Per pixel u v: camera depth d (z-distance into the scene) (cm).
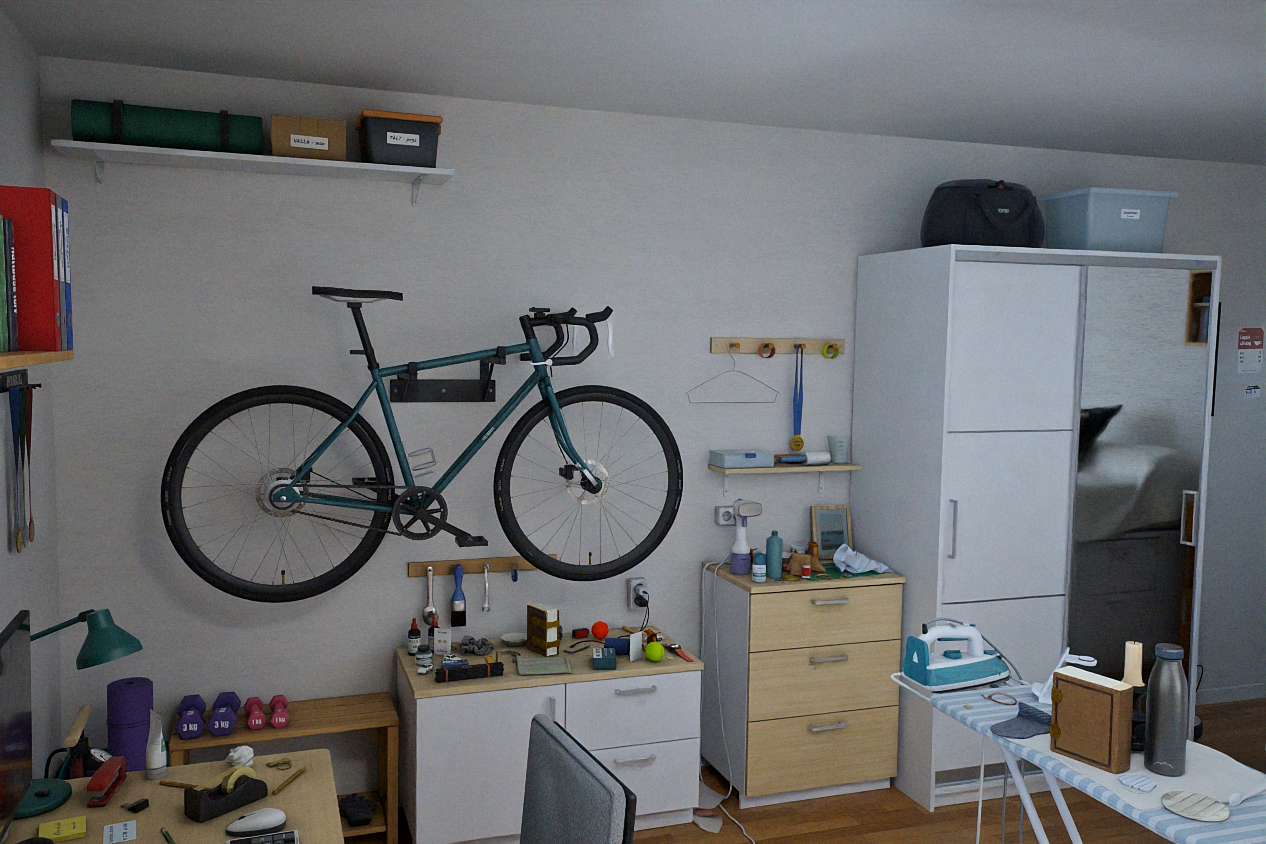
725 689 391.2
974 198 387.3
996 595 388.1
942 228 385.6
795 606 375.9
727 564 405.5
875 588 386.4
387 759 346.3
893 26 277.0
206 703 355.2
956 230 384.6
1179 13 266.0
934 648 377.1
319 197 353.5
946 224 384.9
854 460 425.6
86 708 297.9
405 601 374.4
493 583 384.5
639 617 404.8
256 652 359.1
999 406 381.6
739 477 414.0
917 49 298.5
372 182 358.7
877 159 422.4
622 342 393.2
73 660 340.9
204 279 344.0
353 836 357.0
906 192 428.0
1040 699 232.8
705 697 409.1
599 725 348.9
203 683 354.4
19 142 294.4
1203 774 196.6
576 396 360.7
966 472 379.2
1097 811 386.1
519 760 340.6
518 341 380.0
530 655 364.4
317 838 201.4
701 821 368.4
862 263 418.1
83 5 273.2
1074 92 348.5
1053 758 202.1
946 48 297.3
